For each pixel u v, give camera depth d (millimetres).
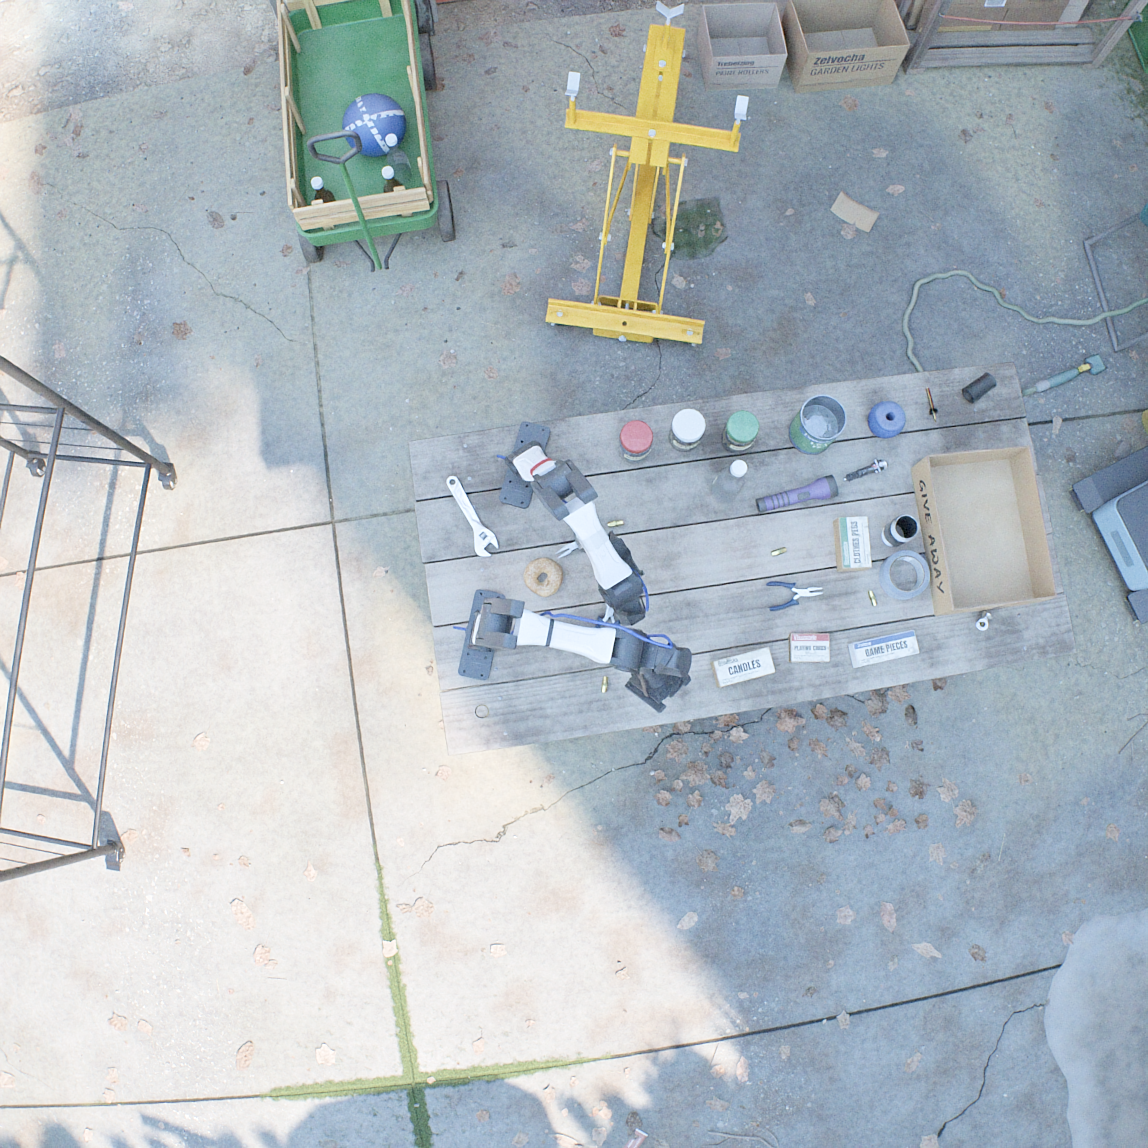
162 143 3405
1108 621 3164
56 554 3181
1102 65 3477
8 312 3309
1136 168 3412
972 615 2359
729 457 2413
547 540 2381
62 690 3115
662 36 2940
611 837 3060
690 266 3334
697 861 3043
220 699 3115
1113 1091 2929
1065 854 3051
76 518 3199
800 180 3386
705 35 3296
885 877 3043
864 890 3037
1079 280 3342
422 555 2375
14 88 3448
